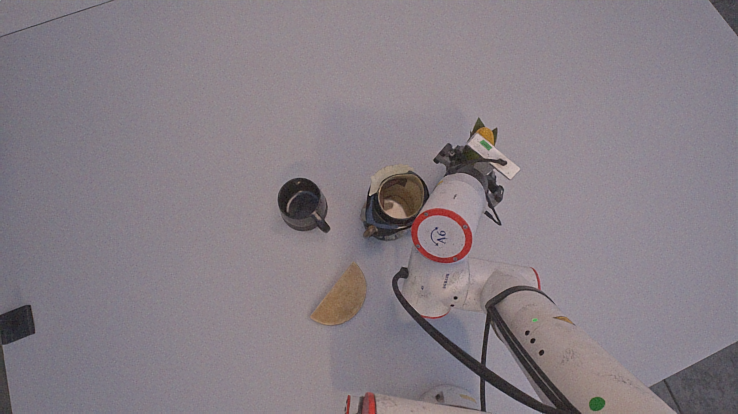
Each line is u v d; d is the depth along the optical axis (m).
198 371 0.720
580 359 0.311
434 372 0.721
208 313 0.749
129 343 0.733
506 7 0.957
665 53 0.921
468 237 0.467
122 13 0.949
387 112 0.873
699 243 0.790
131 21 0.942
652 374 0.719
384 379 0.717
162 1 0.959
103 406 0.702
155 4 0.957
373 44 0.924
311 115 0.870
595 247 0.788
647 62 0.913
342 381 0.716
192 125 0.863
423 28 0.938
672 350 0.731
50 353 0.727
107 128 0.860
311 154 0.844
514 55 0.917
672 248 0.787
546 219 0.804
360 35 0.931
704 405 1.396
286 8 0.953
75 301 0.755
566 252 0.785
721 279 0.769
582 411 0.272
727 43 0.930
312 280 0.768
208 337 0.737
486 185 0.605
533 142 0.853
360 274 0.743
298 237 0.792
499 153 0.586
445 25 0.940
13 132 0.858
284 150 0.846
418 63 0.910
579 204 0.813
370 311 0.751
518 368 0.723
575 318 0.748
